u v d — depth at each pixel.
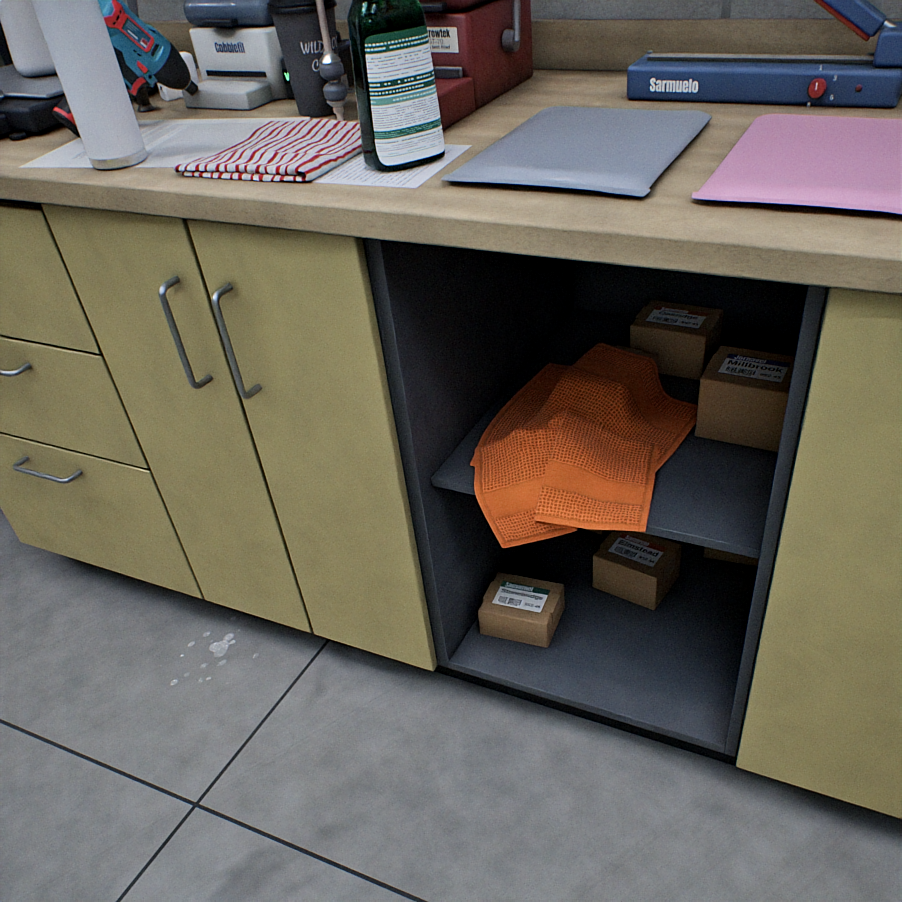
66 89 1.049
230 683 1.606
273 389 1.189
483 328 1.291
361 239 0.984
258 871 1.306
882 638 1.010
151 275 1.150
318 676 1.604
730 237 0.786
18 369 1.386
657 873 1.258
